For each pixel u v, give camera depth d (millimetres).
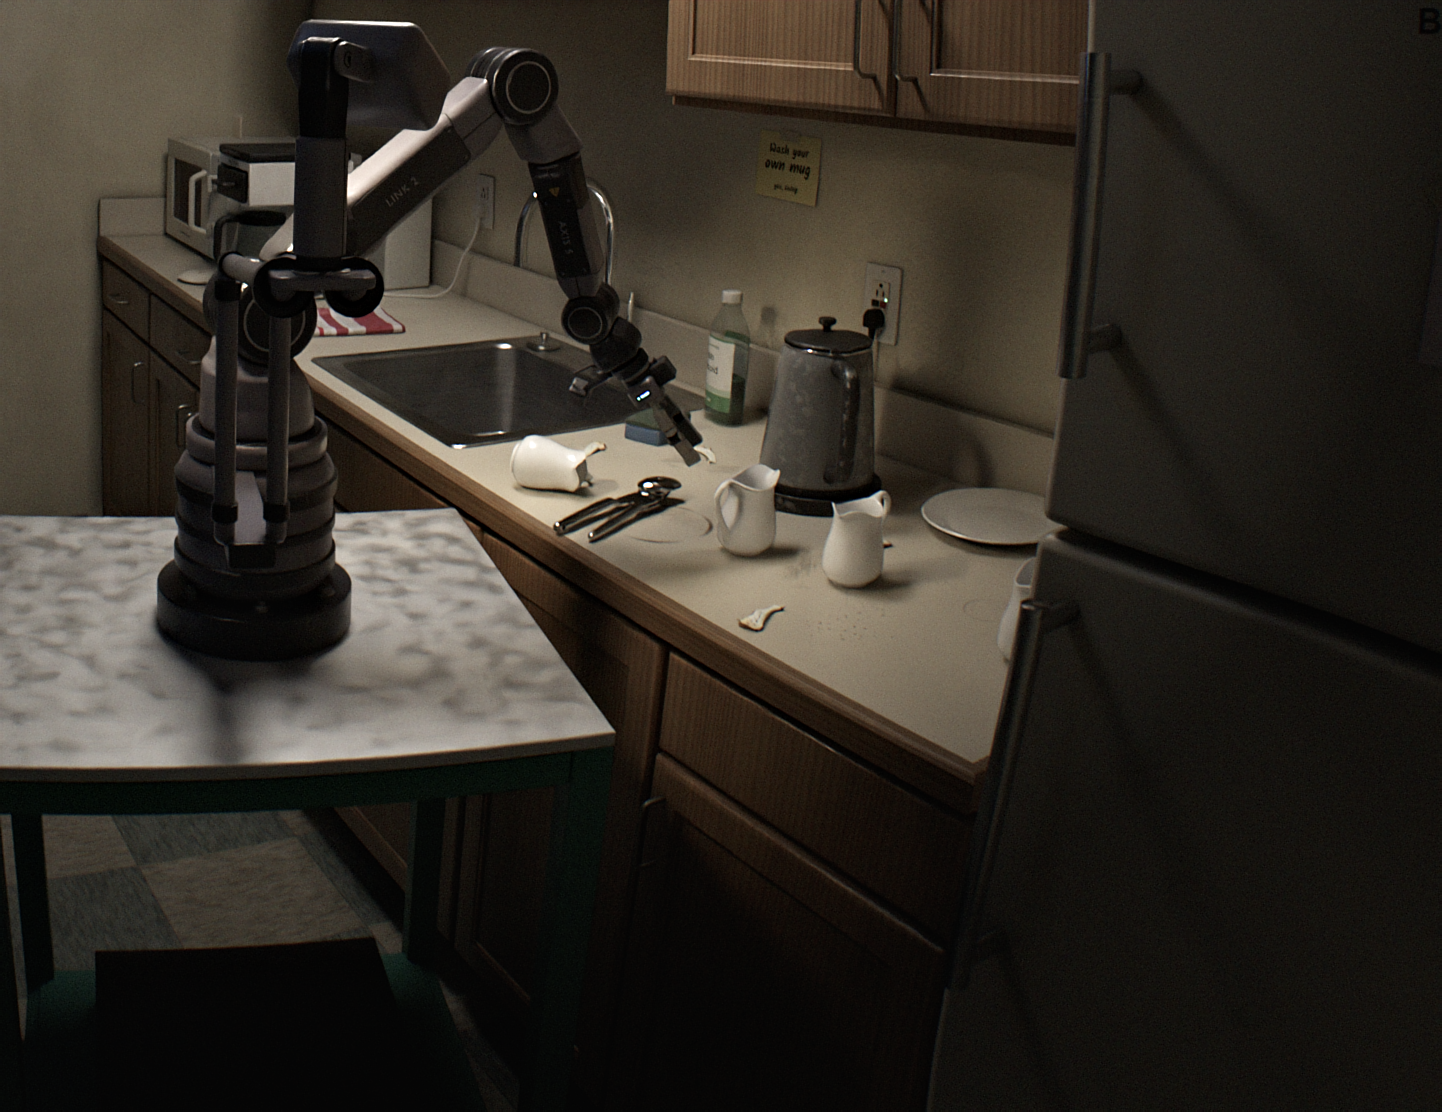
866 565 1289
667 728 1282
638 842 1253
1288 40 691
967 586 1280
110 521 1537
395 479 1892
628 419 1870
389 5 3304
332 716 1085
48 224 3427
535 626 1281
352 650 1222
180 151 3389
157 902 1884
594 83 2498
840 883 1022
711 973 1165
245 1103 1184
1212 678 682
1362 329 628
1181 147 760
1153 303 770
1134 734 727
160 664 1171
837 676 1102
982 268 1644
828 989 1014
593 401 2196
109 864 1986
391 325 2515
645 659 1328
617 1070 1272
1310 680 624
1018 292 1585
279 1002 1370
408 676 1168
